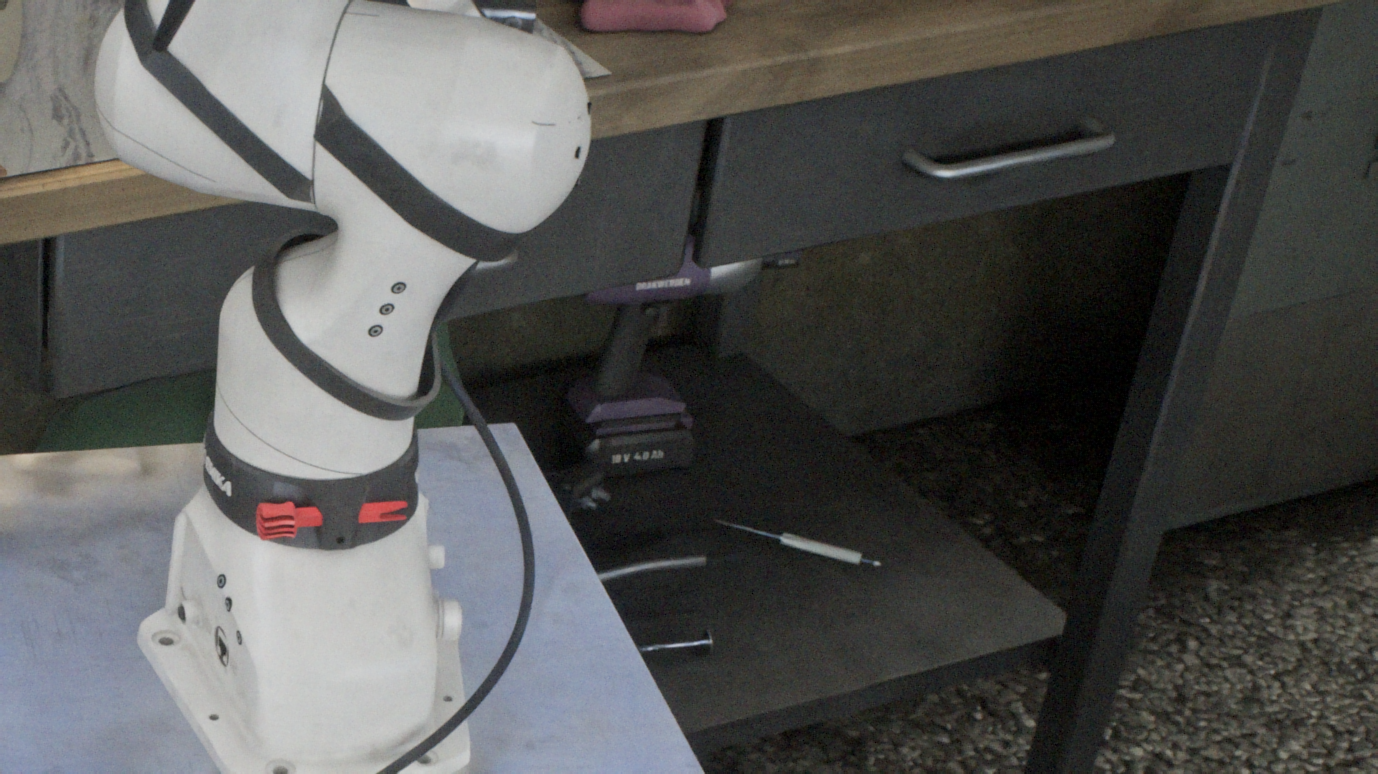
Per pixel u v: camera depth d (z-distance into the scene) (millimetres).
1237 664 2955
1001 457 3278
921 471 3247
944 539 2726
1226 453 3102
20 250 1880
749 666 2543
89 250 1839
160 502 1754
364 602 1523
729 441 2861
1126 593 2522
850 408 3268
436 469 1797
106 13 1990
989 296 3261
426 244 1426
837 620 2607
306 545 1524
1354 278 3028
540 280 2018
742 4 2047
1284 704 2900
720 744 2487
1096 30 2084
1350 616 3035
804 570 2673
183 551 1603
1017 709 2876
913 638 2588
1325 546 3146
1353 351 3094
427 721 1542
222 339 1518
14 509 1741
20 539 1714
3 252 1911
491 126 1385
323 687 1512
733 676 2529
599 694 1605
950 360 3294
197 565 1583
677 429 2788
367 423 1505
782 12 2037
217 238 1877
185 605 1587
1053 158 2110
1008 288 3267
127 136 1443
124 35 1429
